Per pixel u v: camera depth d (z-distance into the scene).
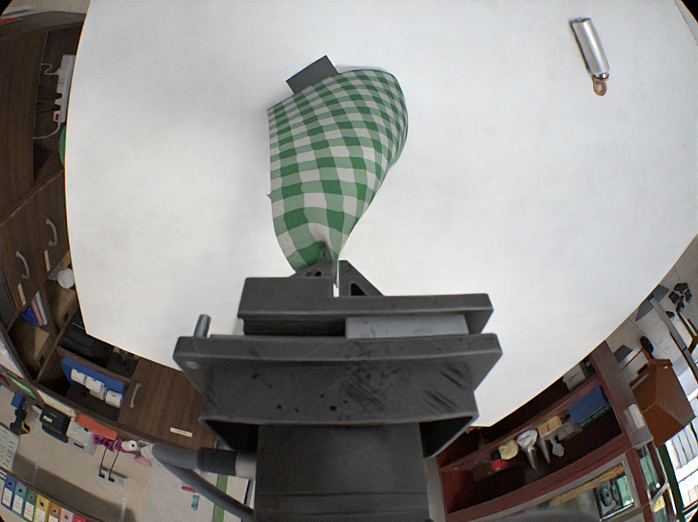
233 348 0.092
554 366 0.779
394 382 0.089
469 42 0.304
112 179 0.391
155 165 0.387
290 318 0.104
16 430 0.773
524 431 1.312
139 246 0.472
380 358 0.091
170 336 0.621
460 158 0.404
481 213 0.459
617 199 0.438
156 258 0.489
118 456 1.232
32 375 1.004
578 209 0.453
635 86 0.303
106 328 0.608
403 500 0.071
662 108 0.314
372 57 0.321
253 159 0.397
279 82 0.336
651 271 0.561
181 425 1.195
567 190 0.431
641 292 0.608
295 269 0.165
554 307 0.609
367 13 0.286
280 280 0.112
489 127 0.374
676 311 1.949
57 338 1.101
